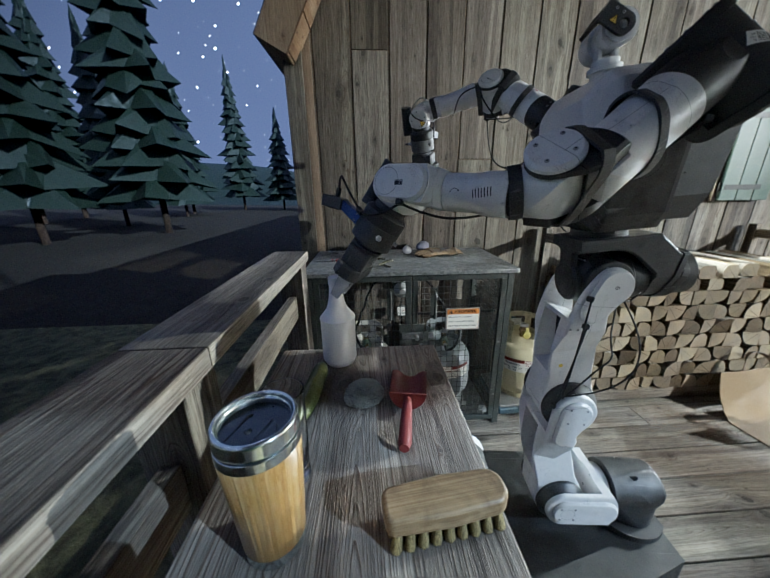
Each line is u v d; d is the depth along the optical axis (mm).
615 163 388
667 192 587
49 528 227
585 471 948
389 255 1604
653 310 1547
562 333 728
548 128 692
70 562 1015
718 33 389
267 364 845
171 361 415
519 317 1973
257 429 290
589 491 928
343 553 332
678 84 386
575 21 1487
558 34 1499
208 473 483
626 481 899
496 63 1520
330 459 449
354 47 1459
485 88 949
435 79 1523
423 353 739
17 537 207
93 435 289
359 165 1621
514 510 989
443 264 1397
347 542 343
